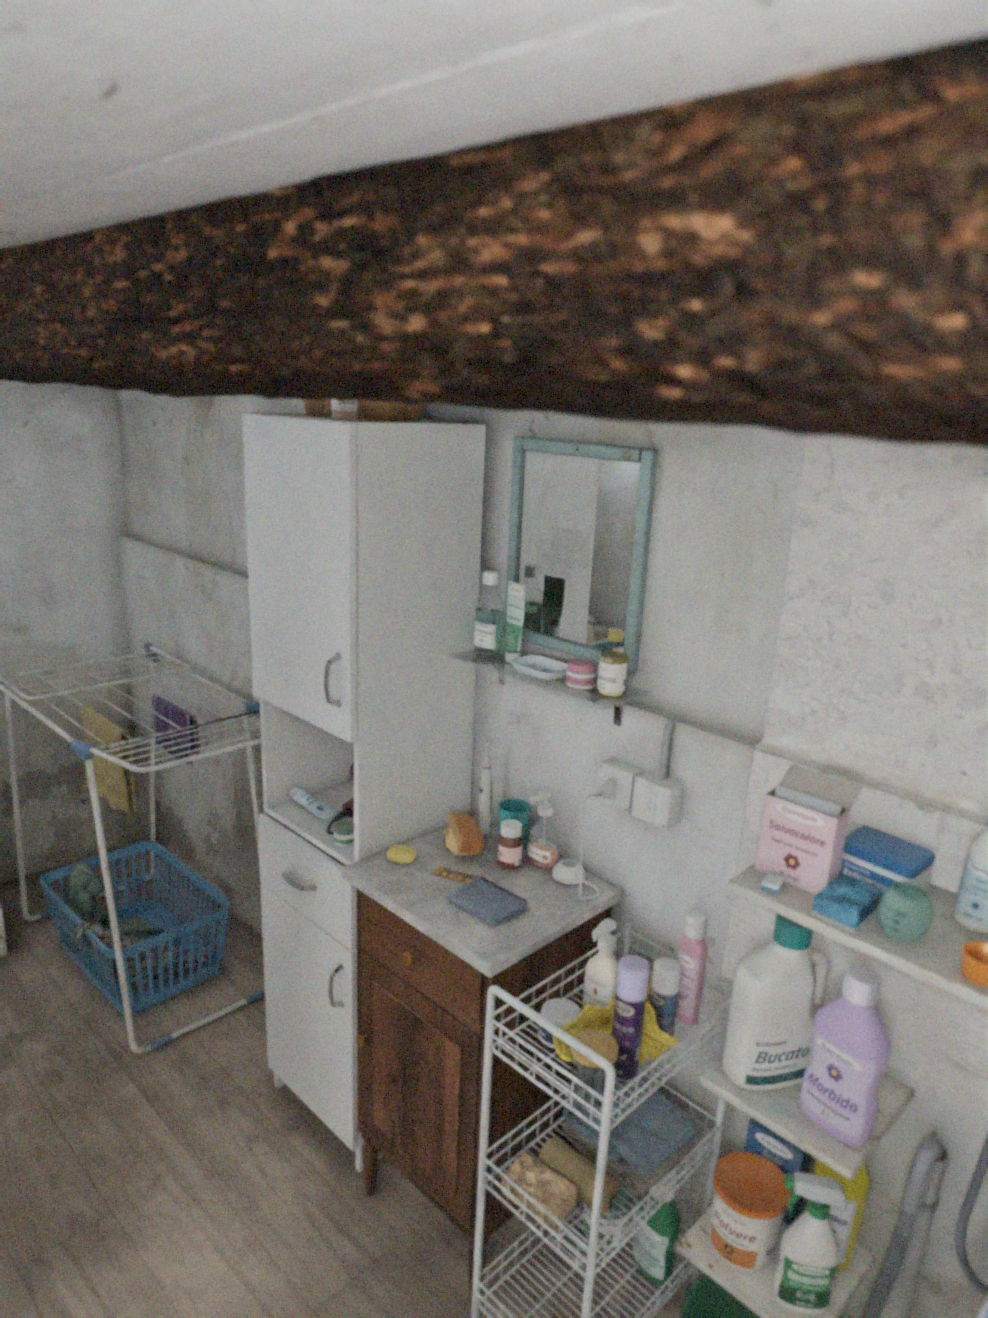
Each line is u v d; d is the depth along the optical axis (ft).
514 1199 5.023
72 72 1.647
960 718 4.256
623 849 5.798
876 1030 4.123
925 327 1.413
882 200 1.420
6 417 9.426
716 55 1.424
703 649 5.212
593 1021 5.100
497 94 1.665
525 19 1.320
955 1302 4.706
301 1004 6.961
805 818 4.205
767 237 1.556
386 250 2.234
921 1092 4.631
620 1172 5.259
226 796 9.789
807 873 4.253
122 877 10.827
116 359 3.564
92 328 3.557
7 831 10.476
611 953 5.136
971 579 4.105
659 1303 5.584
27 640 10.129
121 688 11.068
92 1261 6.099
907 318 1.429
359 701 5.761
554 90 1.627
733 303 1.636
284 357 2.737
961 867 4.280
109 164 2.356
